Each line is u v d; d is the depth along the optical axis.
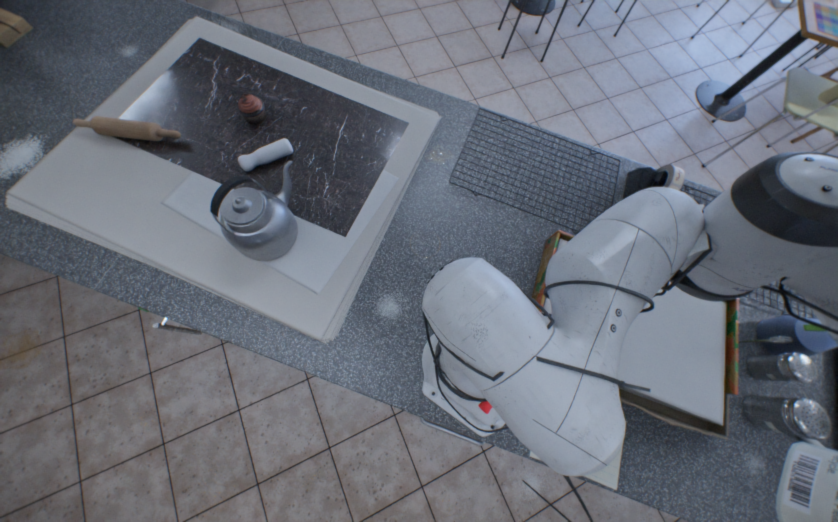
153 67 0.837
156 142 0.762
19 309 1.410
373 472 1.328
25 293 1.434
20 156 0.727
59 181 0.709
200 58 0.859
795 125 2.266
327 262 0.704
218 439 1.317
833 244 0.296
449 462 1.366
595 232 0.367
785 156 0.315
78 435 1.277
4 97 0.774
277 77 0.862
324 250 0.712
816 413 0.599
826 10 1.473
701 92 2.276
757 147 2.159
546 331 0.316
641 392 0.633
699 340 0.681
